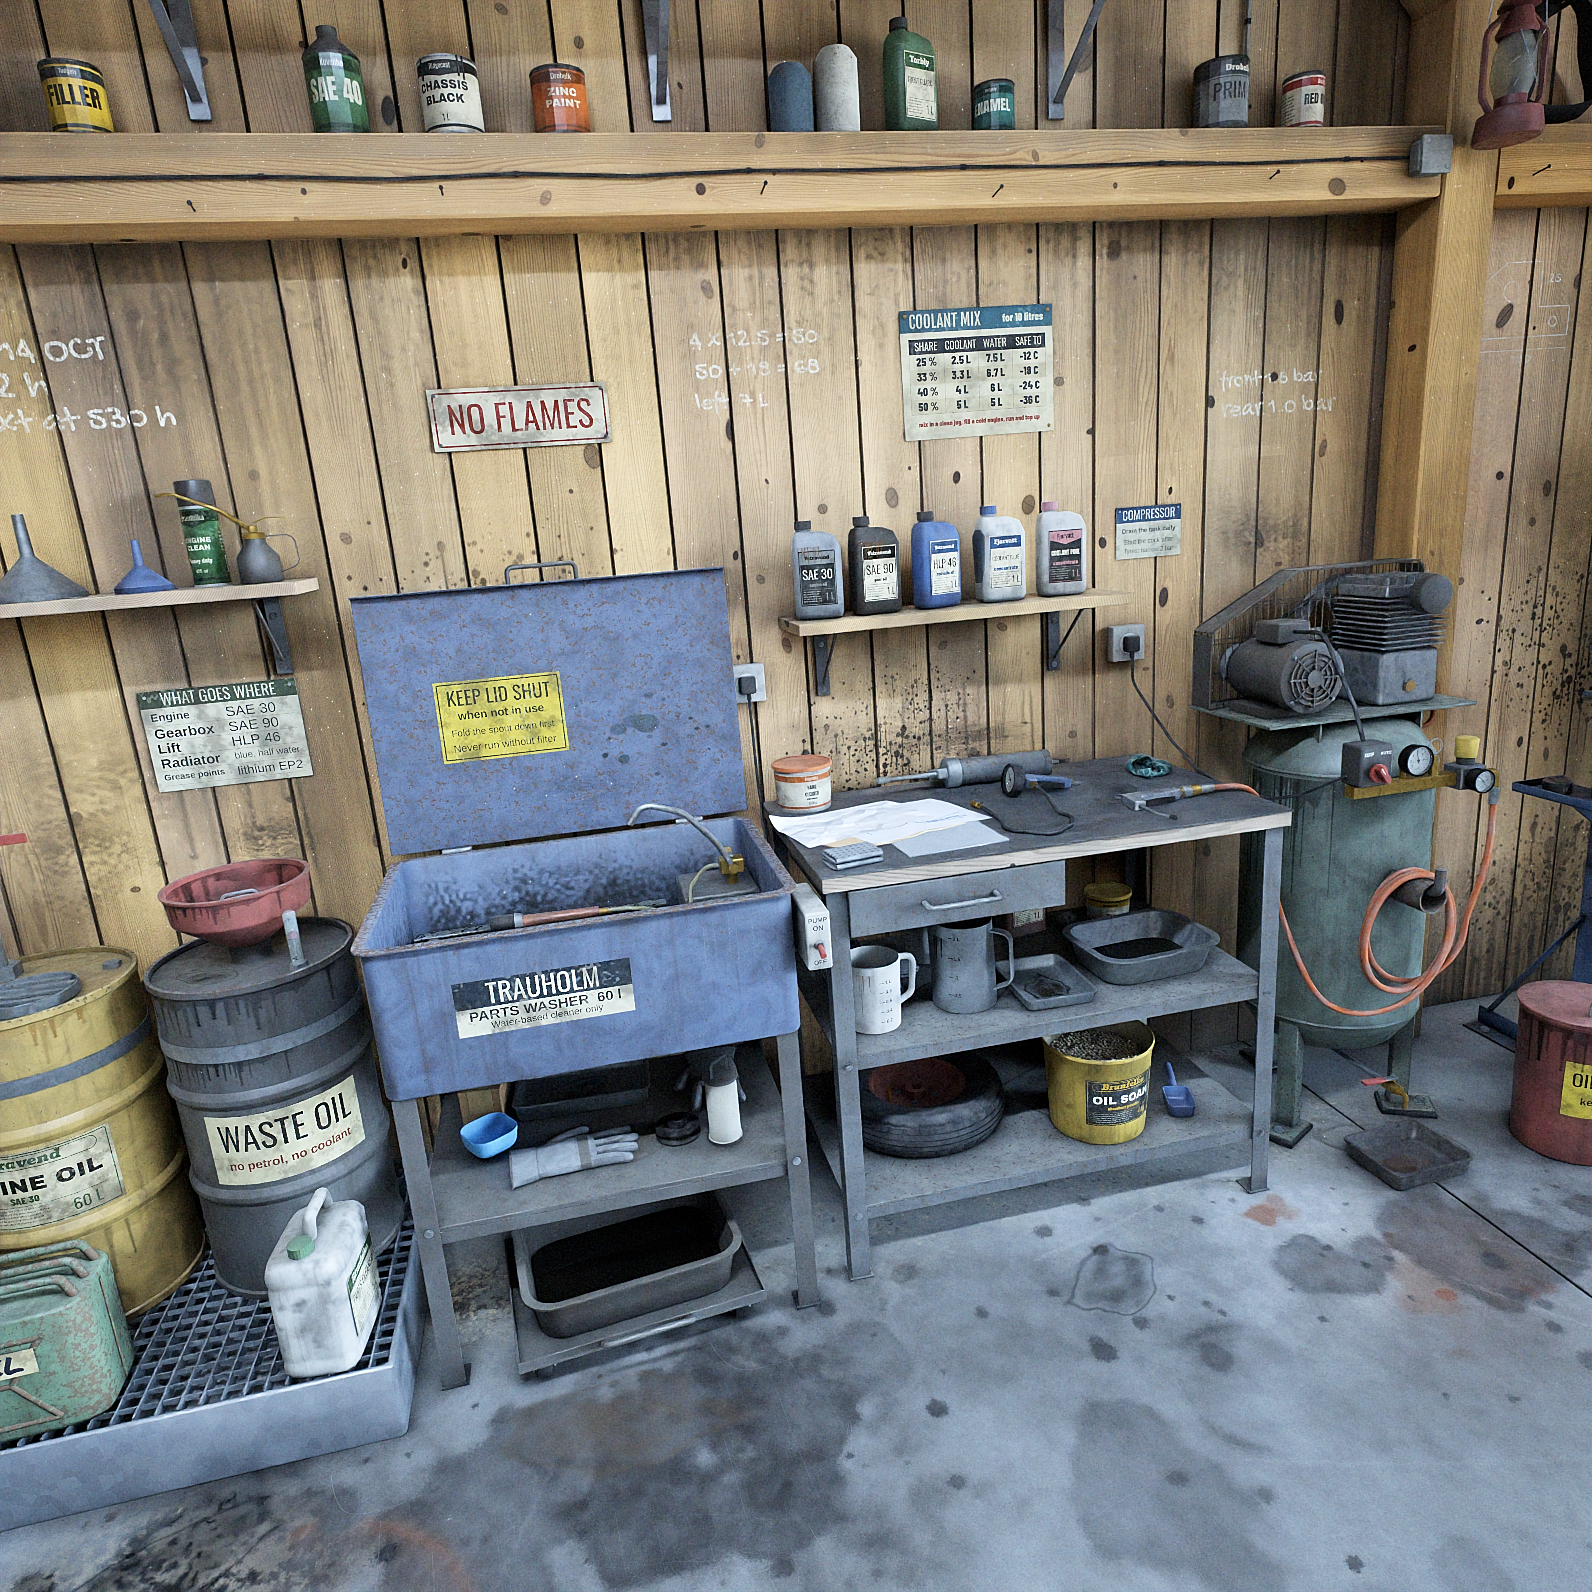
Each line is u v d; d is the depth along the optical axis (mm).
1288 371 2540
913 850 2035
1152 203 2243
